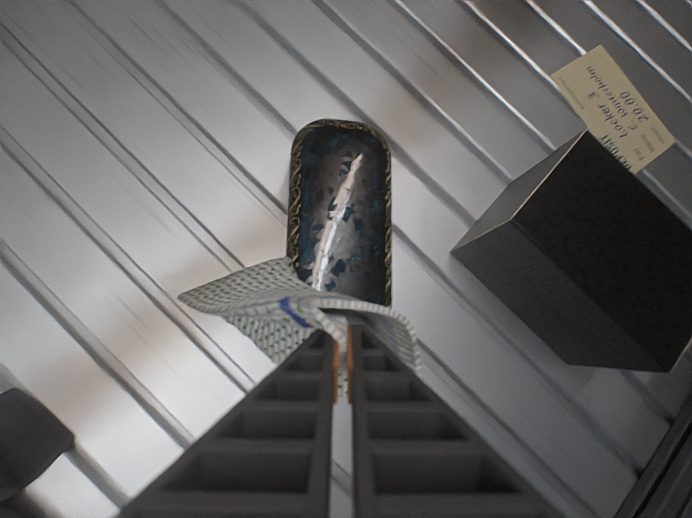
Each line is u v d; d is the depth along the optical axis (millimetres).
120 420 278
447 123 367
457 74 371
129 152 314
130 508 58
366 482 64
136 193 308
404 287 326
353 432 80
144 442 277
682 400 344
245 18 349
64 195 311
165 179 313
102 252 297
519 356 342
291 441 74
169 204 322
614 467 324
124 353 286
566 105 392
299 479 73
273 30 355
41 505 261
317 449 72
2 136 313
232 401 291
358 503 60
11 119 304
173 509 59
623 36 412
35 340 279
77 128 311
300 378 96
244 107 334
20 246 289
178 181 315
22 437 266
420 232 336
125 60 339
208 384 291
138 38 332
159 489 62
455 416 81
